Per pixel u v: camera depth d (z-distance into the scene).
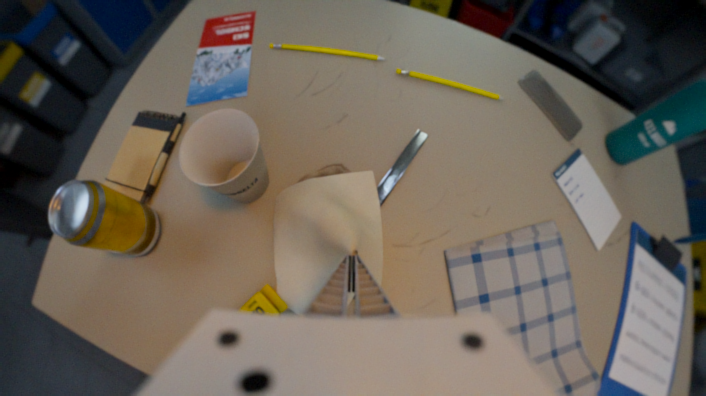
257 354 0.059
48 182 0.968
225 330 0.064
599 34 1.001
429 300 0.286
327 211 0.236
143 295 0.258
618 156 0.349
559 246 0.308
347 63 0.350
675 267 0.319
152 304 0.257
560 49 1.168
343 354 0.061
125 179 0.273
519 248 0.301
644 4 0.973
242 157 0.293
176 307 0.260
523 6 1.020
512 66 0.385
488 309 0.282
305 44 0.354
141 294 0.258
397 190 0.311
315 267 0.267
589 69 1.164
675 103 0.235
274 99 0.327
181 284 0.266
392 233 0.300
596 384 0.241
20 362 0.758
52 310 0.237
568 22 1.218
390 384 0.051
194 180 0.203
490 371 0.052
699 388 0.832
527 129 0.354
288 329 0.070
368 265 0.229
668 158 0.395
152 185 0.277
